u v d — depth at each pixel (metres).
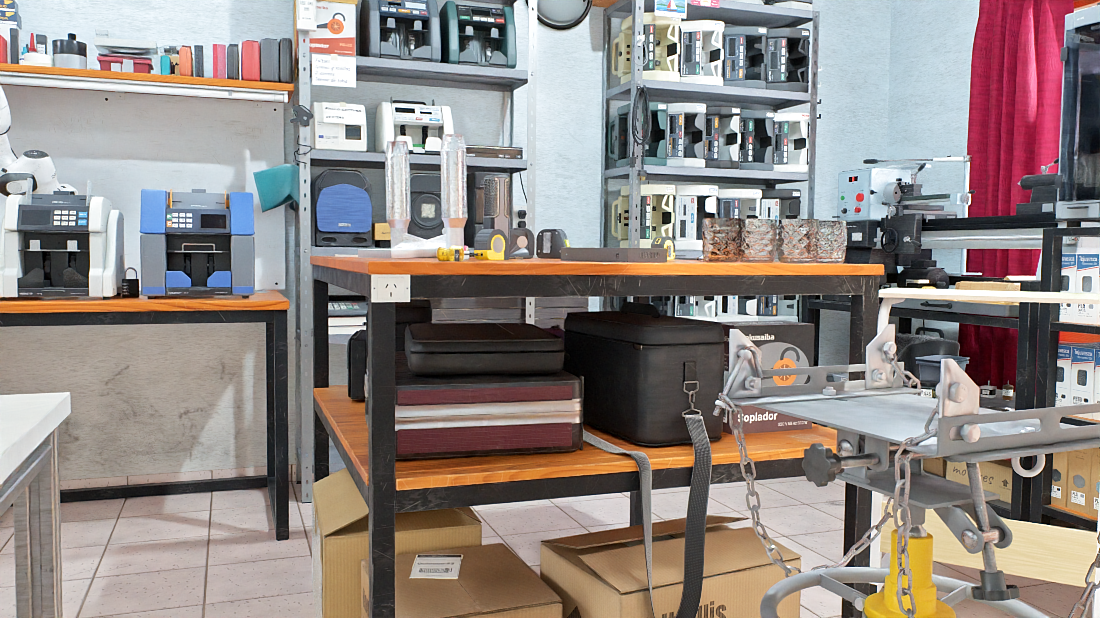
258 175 3.297
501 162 3.470
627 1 3.691
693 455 1.710
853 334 1.851
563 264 1.586
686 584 1.714
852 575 1.194
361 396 2.245
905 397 1.165
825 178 4.382
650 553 1.679
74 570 2.580
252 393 3.521
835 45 4.355
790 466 1.785
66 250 2.691
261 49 3.189
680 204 3.820
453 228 1.996
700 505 1.703
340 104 3.301
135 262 3.331
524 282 1.569
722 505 3.316
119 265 2.879
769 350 1.930
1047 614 2.335
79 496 3.264
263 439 3.546
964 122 4.020
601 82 3.947
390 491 1.510
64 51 2.974
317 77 3.214
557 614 1.744
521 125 3.833
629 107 3.721
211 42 3.393
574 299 3.649
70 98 3.225
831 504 3.345
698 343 1.788
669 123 3.776
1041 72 3.496
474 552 2.015
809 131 4.334
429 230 3.433
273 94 3.220
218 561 2.666
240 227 2.860
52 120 3.210
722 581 1.773
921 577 1.018
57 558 0.919
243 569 2.602
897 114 4.420
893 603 1.028
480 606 1.709
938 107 4.165
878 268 1.822
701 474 1.699
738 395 1.122
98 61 3.077
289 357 3.561
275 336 2.815
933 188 4.200
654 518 3.145
